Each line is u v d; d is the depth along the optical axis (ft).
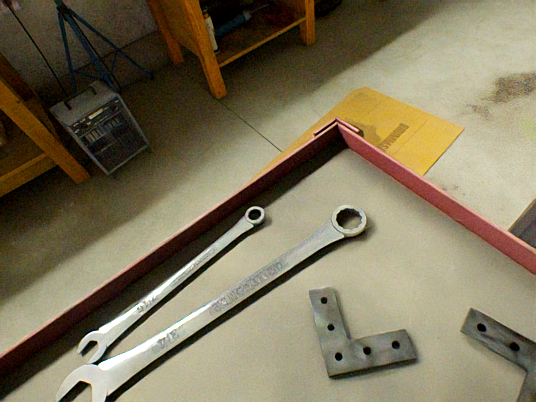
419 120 4.817
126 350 0.833
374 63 5.816
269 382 0.742
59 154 4.678
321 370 0.741
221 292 0.886
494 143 4.379
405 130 4.741
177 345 0.810
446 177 4.178
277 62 6.303
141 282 0.941
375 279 0.844
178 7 5.265
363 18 6.773
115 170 5.201
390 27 6.420
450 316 0.766
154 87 6.444
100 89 4.624
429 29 6.176
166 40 6.361
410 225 0.918
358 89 5.443
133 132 5.470
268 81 5.983
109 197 4.873
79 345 0.845
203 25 4.915
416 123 4.791
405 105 5.048
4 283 4.253
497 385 0.676
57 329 0.866
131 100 6.299
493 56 5.433
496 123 4.577
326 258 0.898
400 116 4.925
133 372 0.784
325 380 0.728
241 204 1.043
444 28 6.121
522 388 0.658
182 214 4.475
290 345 0.781
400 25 6.408
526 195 3.861
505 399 0.661
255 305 0.851
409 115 4.909
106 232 4.492
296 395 0.719
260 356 0.777
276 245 0.945
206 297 0.884
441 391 0.684
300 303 0.837
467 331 0.728
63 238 4.545
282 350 0.778
